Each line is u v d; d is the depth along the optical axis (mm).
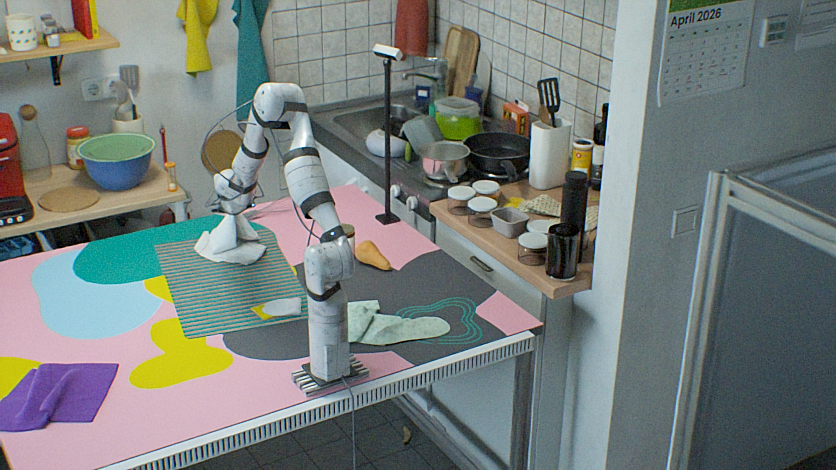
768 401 2026
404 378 2576
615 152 2702
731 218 1701
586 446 3105
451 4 4131
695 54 2587
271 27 3903
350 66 4139
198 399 2483
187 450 2322
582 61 3521
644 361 2952
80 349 2669
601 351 2940
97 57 3616
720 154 2780
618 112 2658
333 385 2526
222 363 2619
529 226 3035
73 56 3573
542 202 3271
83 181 3542
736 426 2001
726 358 1899
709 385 1834
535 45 3724
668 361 3009
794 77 2814
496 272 3115
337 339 2474
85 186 3481
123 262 3087
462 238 3241
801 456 2172
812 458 2186
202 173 3988
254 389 2521
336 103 4146
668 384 3050
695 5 2523
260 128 2559
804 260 1909
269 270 3051
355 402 2525
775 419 2064
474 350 2691
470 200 3190
